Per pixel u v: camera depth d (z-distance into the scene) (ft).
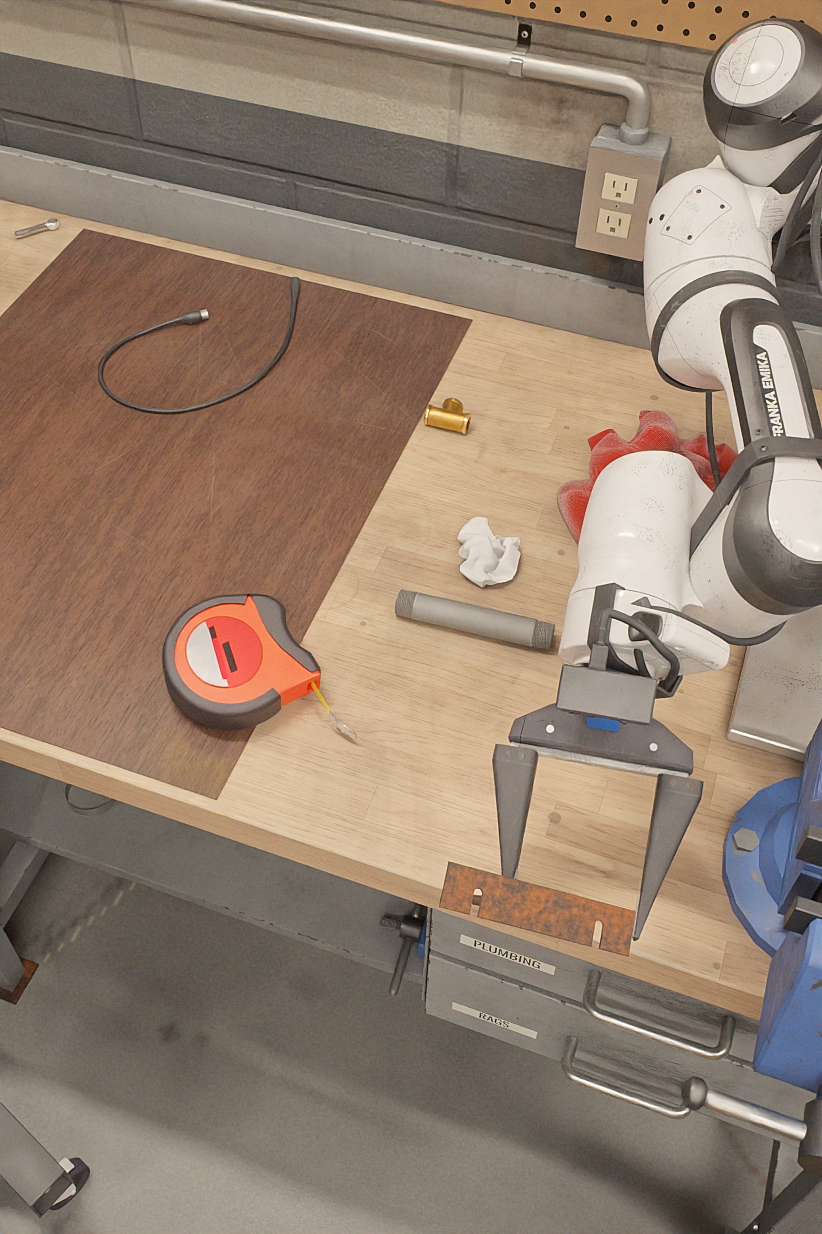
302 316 4.774
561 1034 3.907
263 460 4.244
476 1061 5.845
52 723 3.521
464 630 3.739
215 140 4.731
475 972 3.787
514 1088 5.766
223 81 4.525
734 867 3.206
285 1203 5.427
